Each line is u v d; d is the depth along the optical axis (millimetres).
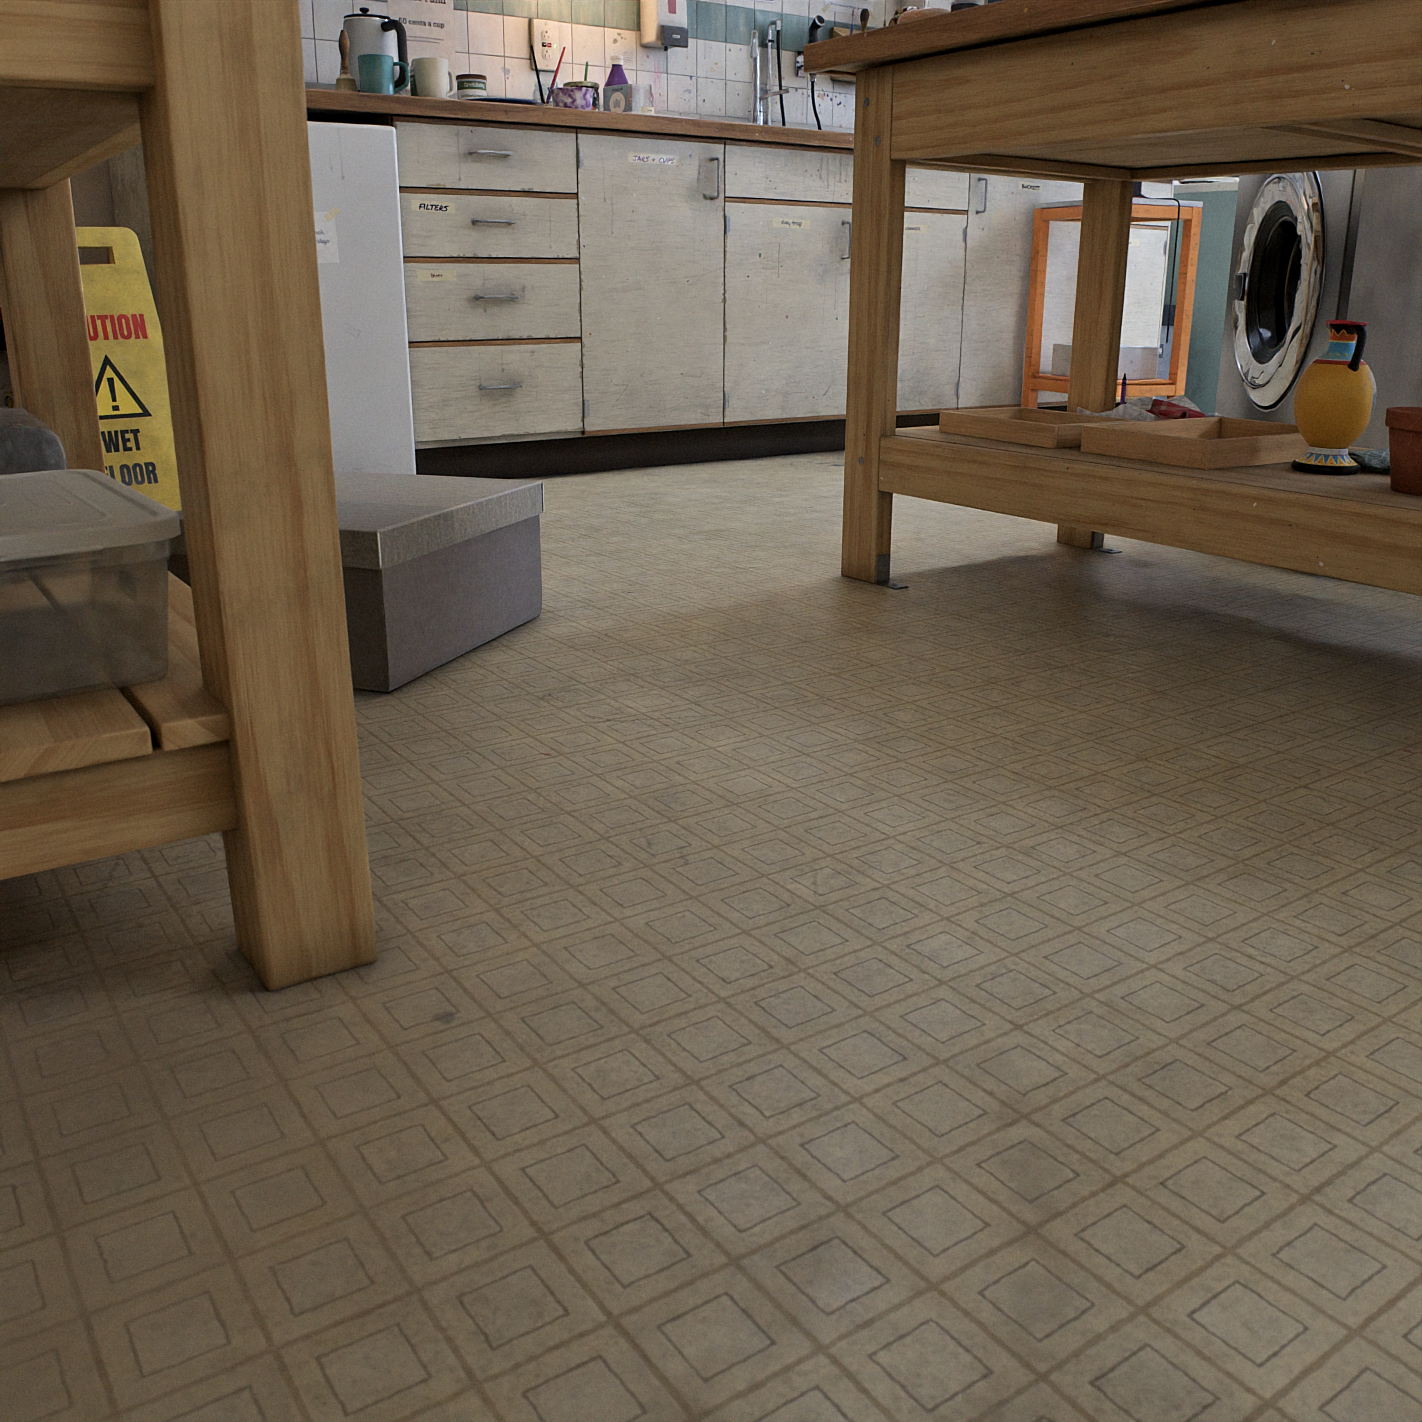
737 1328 620
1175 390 4000
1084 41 1651
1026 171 2142
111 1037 859
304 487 837
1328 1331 613
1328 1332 612
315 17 3271
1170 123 1571
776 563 2360
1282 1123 773
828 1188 720
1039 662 1741
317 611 864
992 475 1927
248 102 755
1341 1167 732
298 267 798
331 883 922
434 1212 699
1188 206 3821
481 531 1756
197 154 747
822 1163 741
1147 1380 587
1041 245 4071
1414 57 1317
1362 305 2135
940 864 1129
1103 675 1684
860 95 2007
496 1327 619
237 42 743
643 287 3375
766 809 1248
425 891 1076
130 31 731
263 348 799
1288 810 1246
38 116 857
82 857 841
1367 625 1946
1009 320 4158
